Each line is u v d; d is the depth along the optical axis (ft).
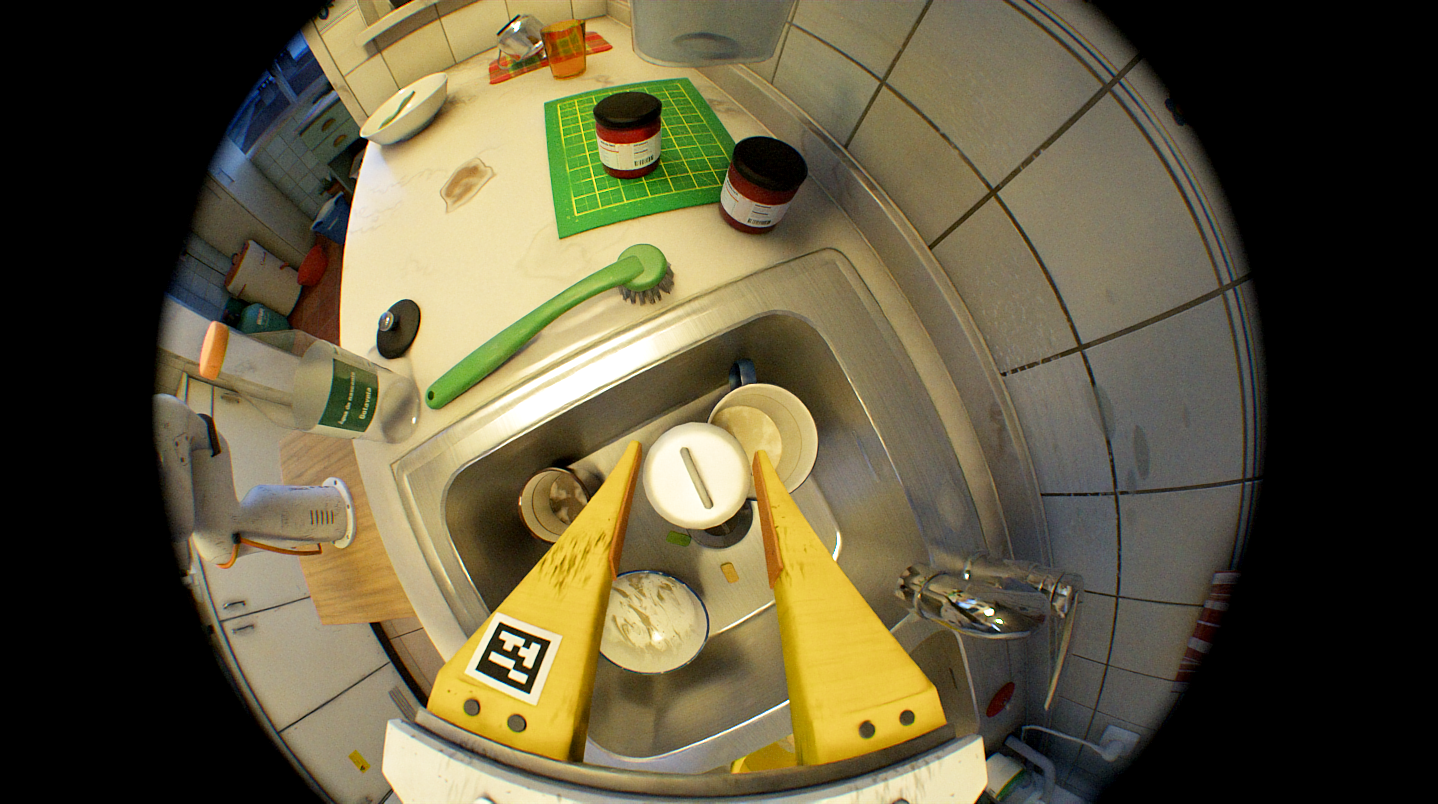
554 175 0.934
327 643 1.424
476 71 1.073
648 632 1.190
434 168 0.902
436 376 0.779
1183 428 0.227
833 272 0.989
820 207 1.052
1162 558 0.263
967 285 0.818
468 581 0.687
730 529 1.353
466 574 0.694
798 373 1.174
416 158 0.903
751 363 1.176
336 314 3.318
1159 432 0.309
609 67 1.131
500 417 0.782
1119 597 0.417
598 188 0.940
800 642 0.233
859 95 0.717
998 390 0.829
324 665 1.165
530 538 1.134
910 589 0.384
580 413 0.893
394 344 0.748
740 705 0.791
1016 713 0.770
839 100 0.794
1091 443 0.552
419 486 0.709
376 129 0.777
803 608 0.261
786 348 1.128
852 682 0.192
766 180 0.728
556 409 0.808
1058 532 0.723
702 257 0.946
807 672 0.206
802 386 1.190
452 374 0.737
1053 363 0.626
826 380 1.039
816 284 0.971
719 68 1.047
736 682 0.913
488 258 0.862
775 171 0.732
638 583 1.225
